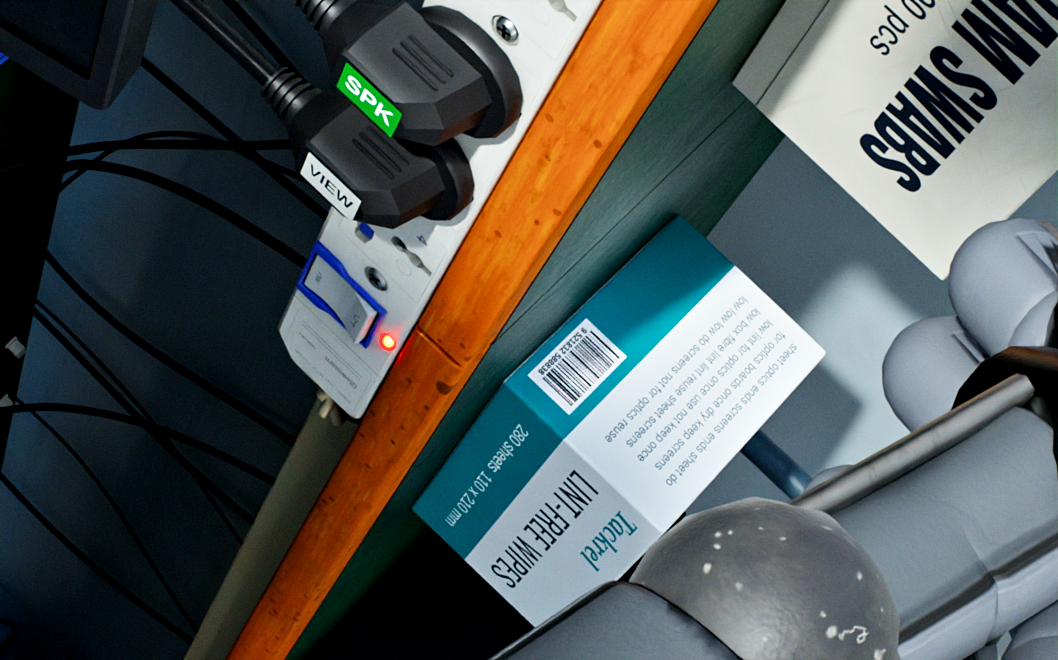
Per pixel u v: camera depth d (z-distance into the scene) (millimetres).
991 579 143
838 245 1103
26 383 1972
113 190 1604
